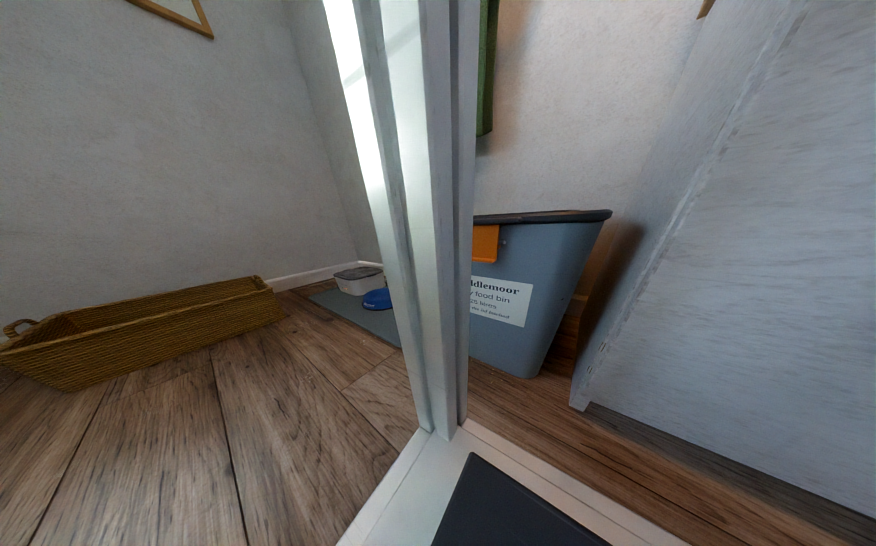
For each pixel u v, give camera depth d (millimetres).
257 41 734
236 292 794
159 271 698
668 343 192
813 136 110
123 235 625
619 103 381
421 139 64
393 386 384
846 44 97
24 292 533
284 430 312
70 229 558
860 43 95
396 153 79
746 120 120
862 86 98
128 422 341
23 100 475
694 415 206
